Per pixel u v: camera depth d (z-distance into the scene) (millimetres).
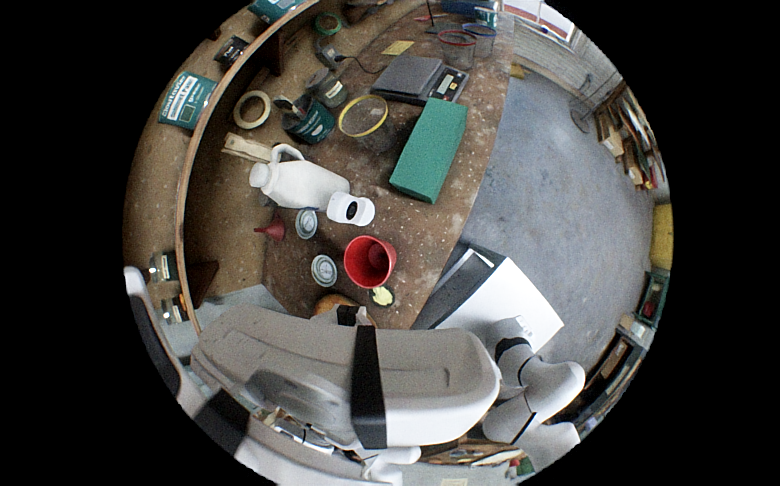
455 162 371
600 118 537
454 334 98
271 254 556
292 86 336
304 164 280
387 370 70
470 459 345
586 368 681
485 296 481
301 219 487
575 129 805
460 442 454
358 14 213
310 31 203
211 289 333
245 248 468
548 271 1012
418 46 370
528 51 613
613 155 601
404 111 399
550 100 857
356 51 418
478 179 358
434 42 352
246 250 474
